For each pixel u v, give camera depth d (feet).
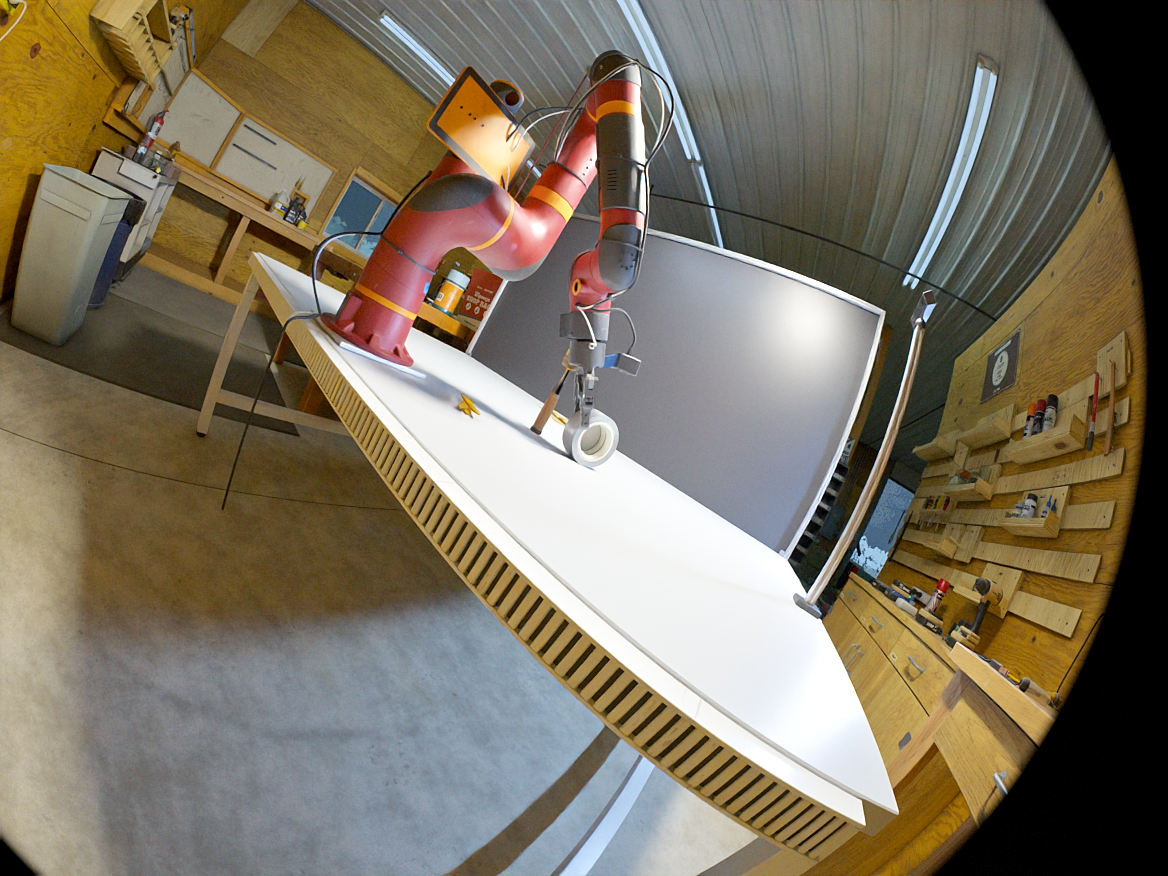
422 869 1.073
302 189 12.819
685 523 2.378
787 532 3.311
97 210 3.091
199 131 8.827
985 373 2.970
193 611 2.164
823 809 0.198
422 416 1.610
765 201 9.216
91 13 1.595
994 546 1.445
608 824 1.316
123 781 0.608
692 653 0.708
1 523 1.149
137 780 0.686
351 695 2.368
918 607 2.708
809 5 3.143
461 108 2.055
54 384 2.770
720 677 0.627
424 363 3.140
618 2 5.657
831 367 3.435
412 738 2.214
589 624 0.710
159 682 1.414
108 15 1.799
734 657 0.742
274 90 10.559
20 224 2.541
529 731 2.740
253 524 3.639
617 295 2.162
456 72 11.580
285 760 1.501
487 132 2.262
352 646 2.905
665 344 4.999
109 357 4.112
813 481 3.277
